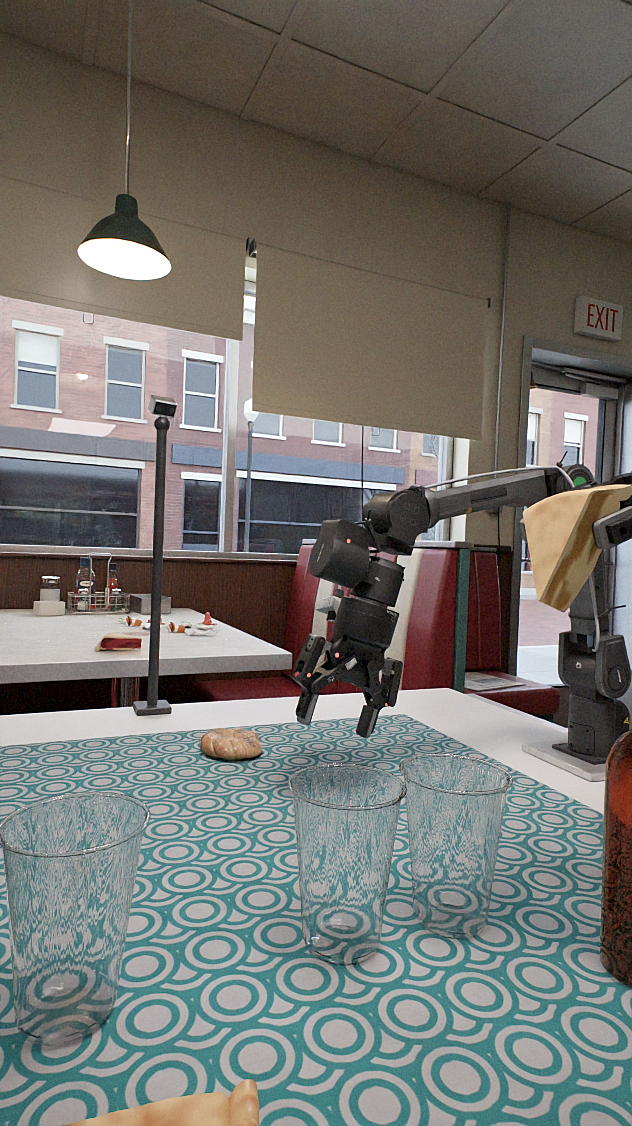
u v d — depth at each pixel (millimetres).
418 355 3016
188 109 2600
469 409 3149
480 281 3225
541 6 2123
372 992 447
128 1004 428
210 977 455
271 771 865
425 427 3041
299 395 2771
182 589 2647
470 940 510
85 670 1397
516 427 3352
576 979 471
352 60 2366
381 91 2514
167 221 2519
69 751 918
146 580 2585
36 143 2378
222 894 560
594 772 886
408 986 454
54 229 2353
